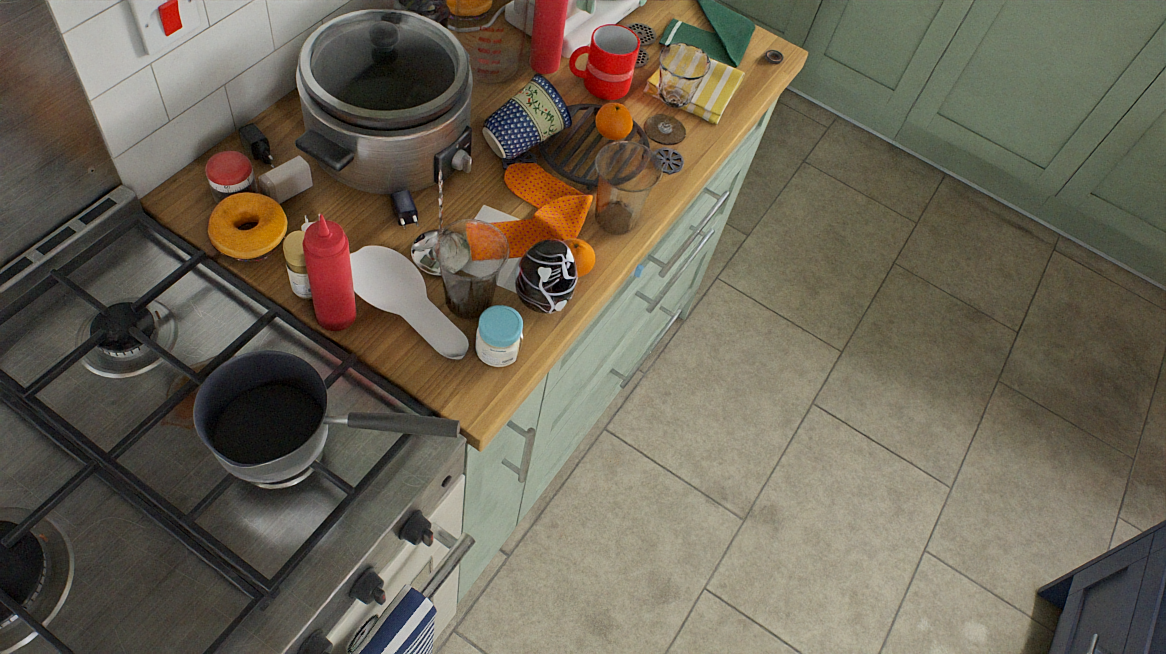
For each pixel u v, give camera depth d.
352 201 1.282
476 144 1.379
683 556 2.008
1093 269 2.702
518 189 1.334
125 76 1.095
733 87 1.520
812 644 1.935
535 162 1.370
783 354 2.361
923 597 2.031
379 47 1.191
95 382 1.076
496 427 1.124
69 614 0.925
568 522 2.015
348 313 1.136
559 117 1.326
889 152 2.871
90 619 0.926
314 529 1.012
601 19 1.526
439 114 1.196
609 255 1.291
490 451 1.262
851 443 2.235
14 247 1.098
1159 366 2.521
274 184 1.223
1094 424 2.374
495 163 1.362
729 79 1.527
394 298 1.189
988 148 2.645
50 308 1.123
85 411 1.053
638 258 1.312
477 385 1.141
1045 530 2.172
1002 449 2.288
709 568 2.000
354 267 1.200
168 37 1.109
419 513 1.087
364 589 1.025
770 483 2.141
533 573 1.938
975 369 2.422
